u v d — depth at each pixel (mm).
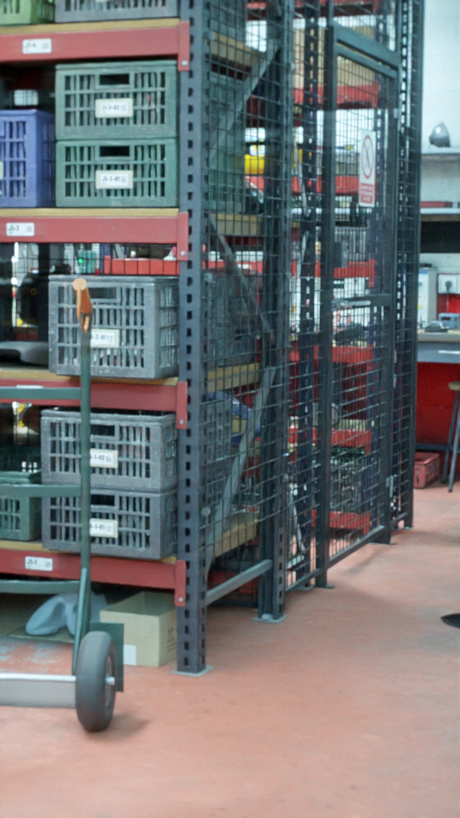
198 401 4436
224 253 4654
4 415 5510
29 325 5758
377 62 6397
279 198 4970
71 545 4532
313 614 5305
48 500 4545
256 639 4954
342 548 6042
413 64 6699
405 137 6769
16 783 3591
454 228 8549
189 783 3603
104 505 4951
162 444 4405
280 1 5056
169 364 4481
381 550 6466
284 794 3536
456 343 7929
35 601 5427
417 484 8144
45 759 3763
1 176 4621
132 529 4453
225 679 4485
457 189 8521
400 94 6799
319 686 4422
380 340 6531
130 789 3558
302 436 5455
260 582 5208
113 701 4057
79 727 4018
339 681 4476
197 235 4386
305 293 5399
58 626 4957
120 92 4451
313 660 4705
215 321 4506
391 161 6389
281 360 5115
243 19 4604
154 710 4174
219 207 4741
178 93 4395
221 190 4775
